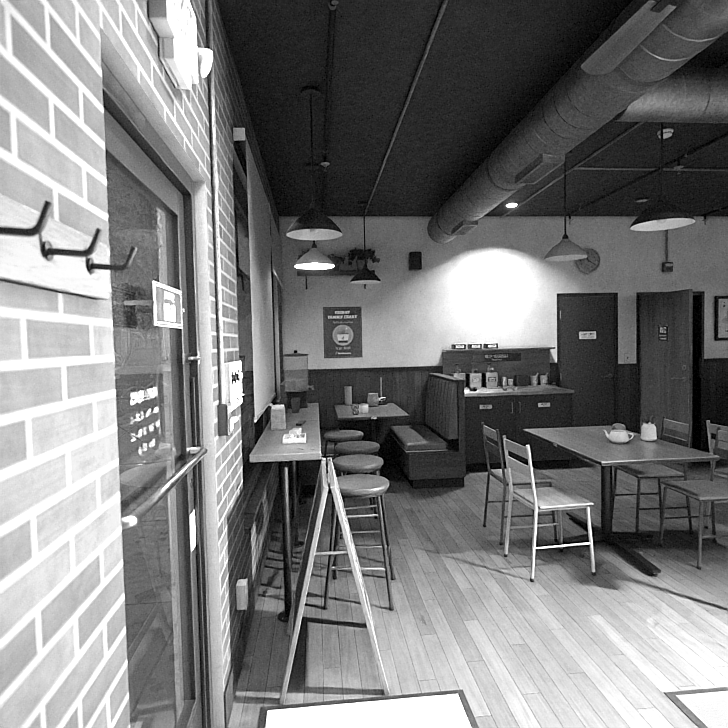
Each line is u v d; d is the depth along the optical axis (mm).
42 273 714
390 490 5265
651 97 2639
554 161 3158
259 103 3272
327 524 4318
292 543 3360
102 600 929
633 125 3745
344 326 6289
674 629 2660
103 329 965
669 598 2975
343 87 3092
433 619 2808
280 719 2076
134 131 1322
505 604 2950
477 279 6425
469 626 2731
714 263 6710
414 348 6386
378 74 2951
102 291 915
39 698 715
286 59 2774
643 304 6570
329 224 3045
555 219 6488
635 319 6640
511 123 3662
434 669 2381
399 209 5974
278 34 2548
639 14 1857
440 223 5360
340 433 4700
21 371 693
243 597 2373
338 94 3177
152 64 1313
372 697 2197
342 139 3881
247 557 2773
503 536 3968
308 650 2550
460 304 6418
